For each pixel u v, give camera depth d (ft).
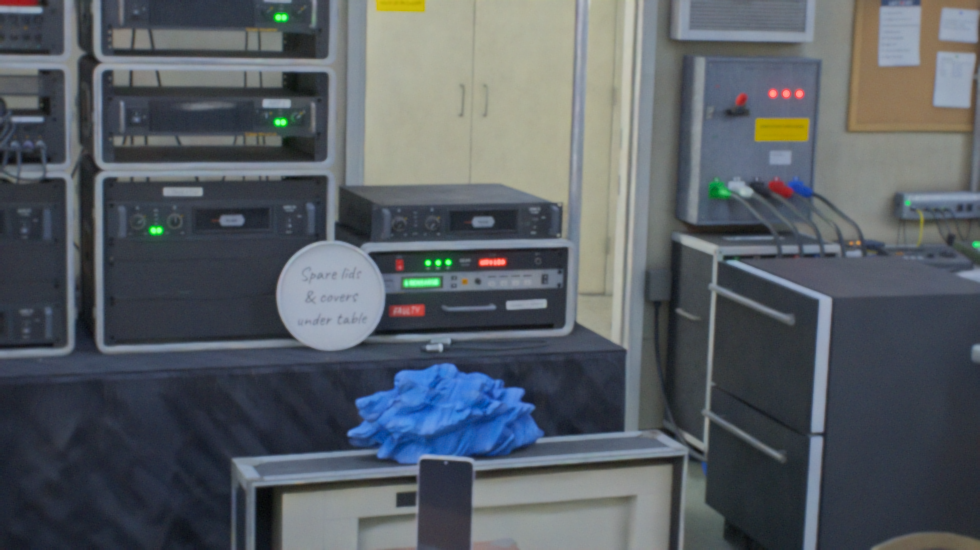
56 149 12.416
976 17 20.483
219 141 17.921
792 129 19.401
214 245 12.900
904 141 20.507
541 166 29.358
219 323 13.013
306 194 13.056
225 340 13.125
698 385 19.142
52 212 12.476
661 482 13.149
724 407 16.485
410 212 13.393
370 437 12.358
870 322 14.936
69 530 12.273
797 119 19.400
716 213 19.282
